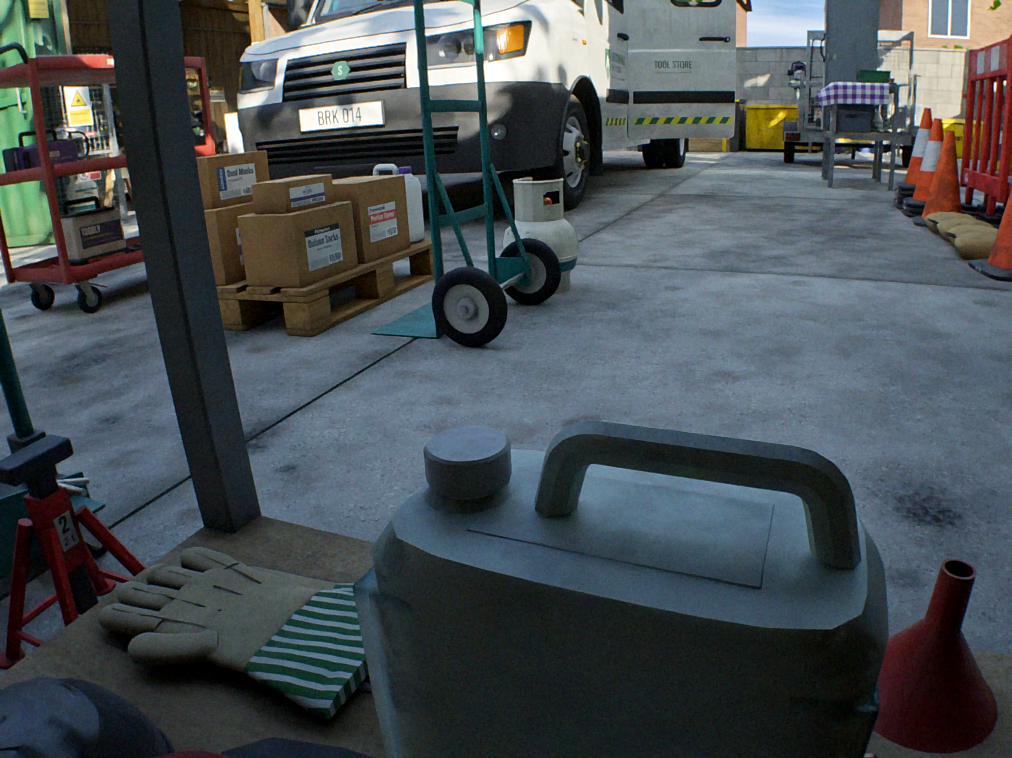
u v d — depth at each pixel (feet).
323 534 2.129
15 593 2.173
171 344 1.946
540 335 5.781
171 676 1.537
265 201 5.961
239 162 6.450
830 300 6.482
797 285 7.095
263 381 5.036
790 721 0.842
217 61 30.839
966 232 8.688
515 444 3.864
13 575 2.158
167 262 1.840
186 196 1.834
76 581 2.250
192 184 1.849
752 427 3.912
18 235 14.623
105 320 7.178
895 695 1.292
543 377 4.842
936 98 34.554
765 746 0.867
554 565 0.977
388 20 11.109
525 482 1.202
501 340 5.700
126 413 4.552
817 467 0.899
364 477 3.572
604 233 10.743
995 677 1.373
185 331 1.903
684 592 0.902
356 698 1.481
